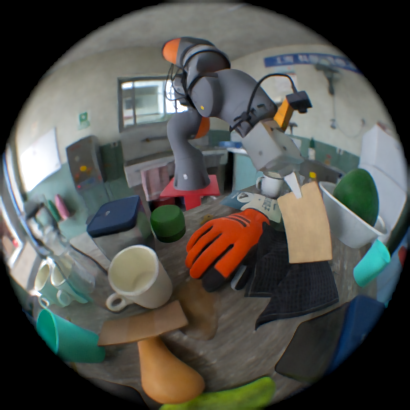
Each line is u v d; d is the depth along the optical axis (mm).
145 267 180
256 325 94
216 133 1986
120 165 1332
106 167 1212
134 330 79
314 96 578
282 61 507
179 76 270
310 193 129
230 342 86
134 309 123
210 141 1962
